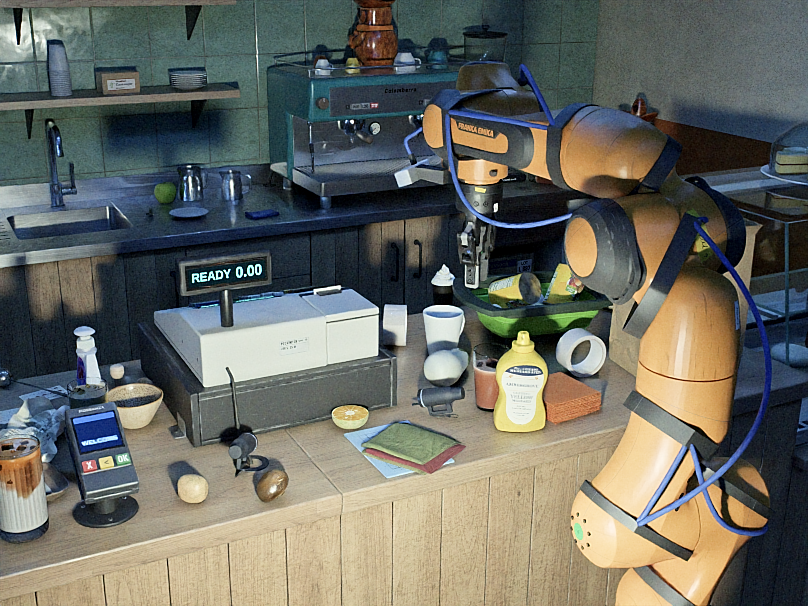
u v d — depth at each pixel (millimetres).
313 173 3583
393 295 3714
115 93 3465
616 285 1120
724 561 1193
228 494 1653
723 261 1081
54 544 1509
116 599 1559
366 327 1917
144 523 1567
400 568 1801
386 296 3702
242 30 3759
